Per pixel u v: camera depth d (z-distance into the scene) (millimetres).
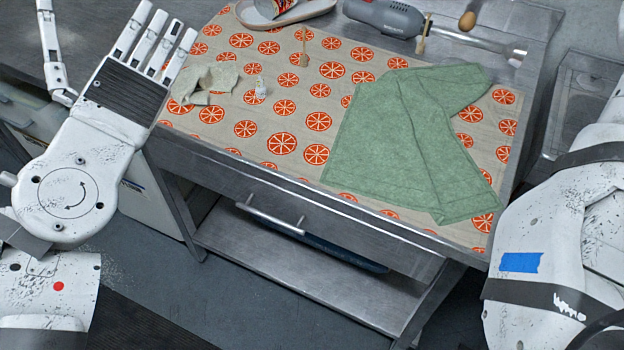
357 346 1521
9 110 1392
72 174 379
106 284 1647
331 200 830
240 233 1516
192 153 951
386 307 1364
